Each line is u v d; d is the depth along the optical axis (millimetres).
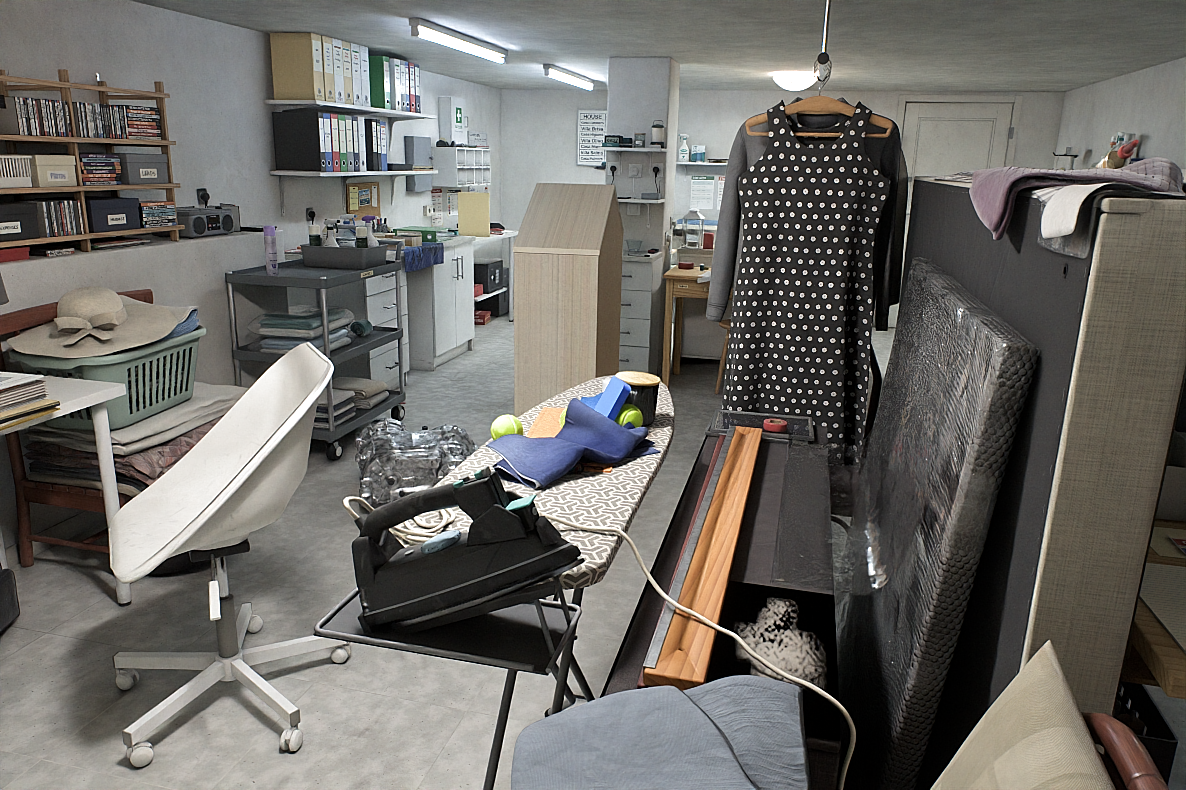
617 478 1582
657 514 3551
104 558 3055
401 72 5552
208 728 2171
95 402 2498
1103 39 4157
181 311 3064
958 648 1457
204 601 2781
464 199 6764
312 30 4504
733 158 2584
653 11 3680
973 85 6626
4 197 3226
